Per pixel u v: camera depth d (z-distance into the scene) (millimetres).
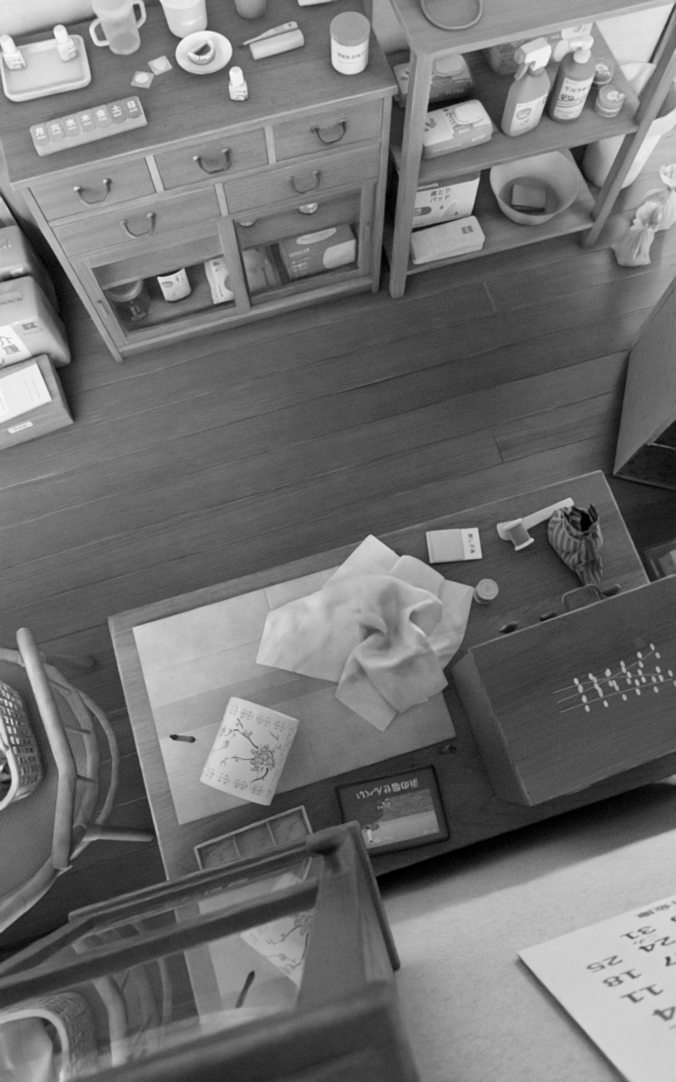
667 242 2362
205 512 2118
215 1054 190
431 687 1111
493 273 2331
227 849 1058
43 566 2077
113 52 1615
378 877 1221
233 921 446
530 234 2230
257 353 2257
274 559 2078
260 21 1637
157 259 1991
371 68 1597
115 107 1534
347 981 234
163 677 1126
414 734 1100
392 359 2249
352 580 1147
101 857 1866
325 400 2212
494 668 927
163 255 1994
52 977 438
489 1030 493
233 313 2198
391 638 1137
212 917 449
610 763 895
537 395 2213
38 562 2080
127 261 1990
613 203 2170
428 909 890
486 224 2241
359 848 714
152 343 2232
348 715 1109
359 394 2217
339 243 2163
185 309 2217
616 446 2166
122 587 2059
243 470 2152
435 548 1173
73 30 1634
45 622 2033
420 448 2168
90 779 1488
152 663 1132
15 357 2124
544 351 2254
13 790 1325
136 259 1992
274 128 1605
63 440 2182
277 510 2118
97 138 1549
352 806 1031
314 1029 191
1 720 1359
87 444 2178
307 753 1094
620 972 503
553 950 589
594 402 2206
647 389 1970
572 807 1075
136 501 2128
